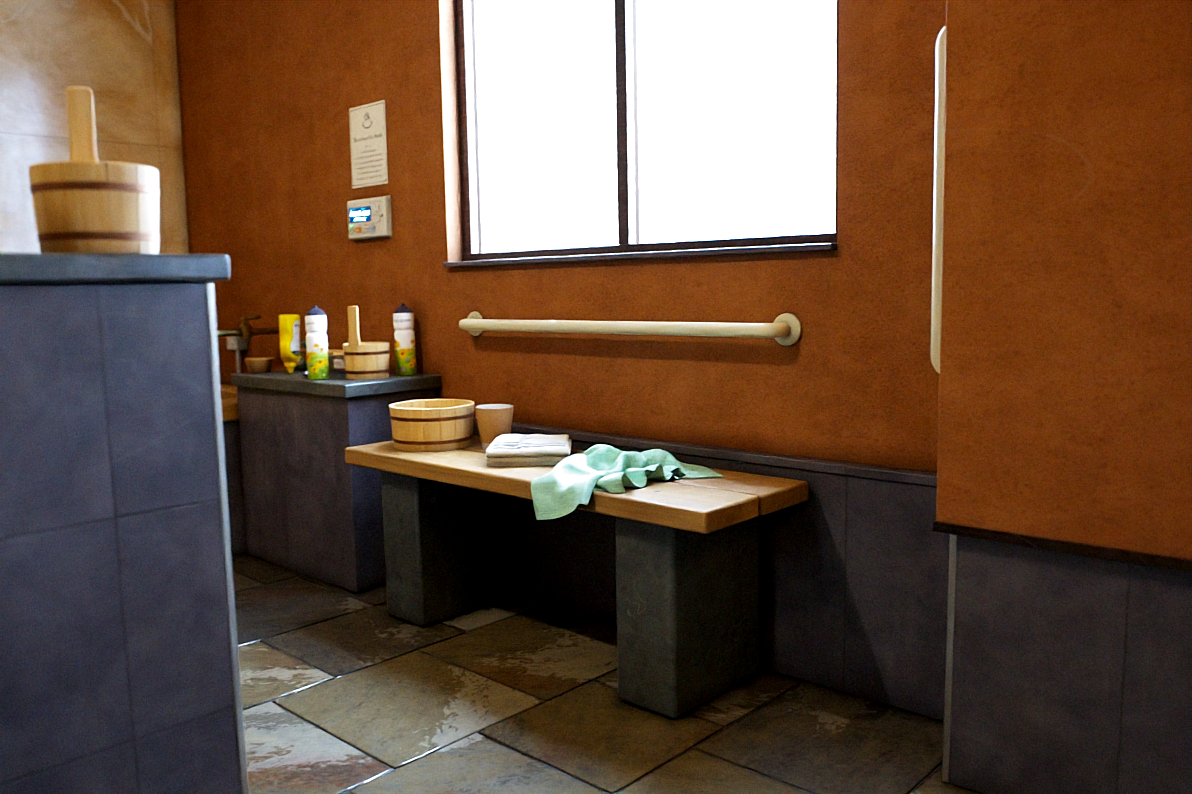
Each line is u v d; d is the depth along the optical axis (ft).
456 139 9.514
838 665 6.826
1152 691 4.748
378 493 9.391
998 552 5.213
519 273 8.858
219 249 12.767
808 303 6.853
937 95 5.538
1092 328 4.718
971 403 5.168
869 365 6.580
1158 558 4.606
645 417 7.996
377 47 9.984
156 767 4.210
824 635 6.881
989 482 5.144
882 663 6.588
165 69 12.976
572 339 8.480
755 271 7.127
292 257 11.527
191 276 4.114
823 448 6.887
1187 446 4.484
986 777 5.379
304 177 11.176
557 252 8.774
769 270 7.045
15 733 3.779
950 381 5.236
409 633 8.171
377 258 10.346
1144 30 4.430
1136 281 4.563
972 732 5.411
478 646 7.851
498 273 9.053
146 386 4.075
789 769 5.750
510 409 8.354
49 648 3.855
